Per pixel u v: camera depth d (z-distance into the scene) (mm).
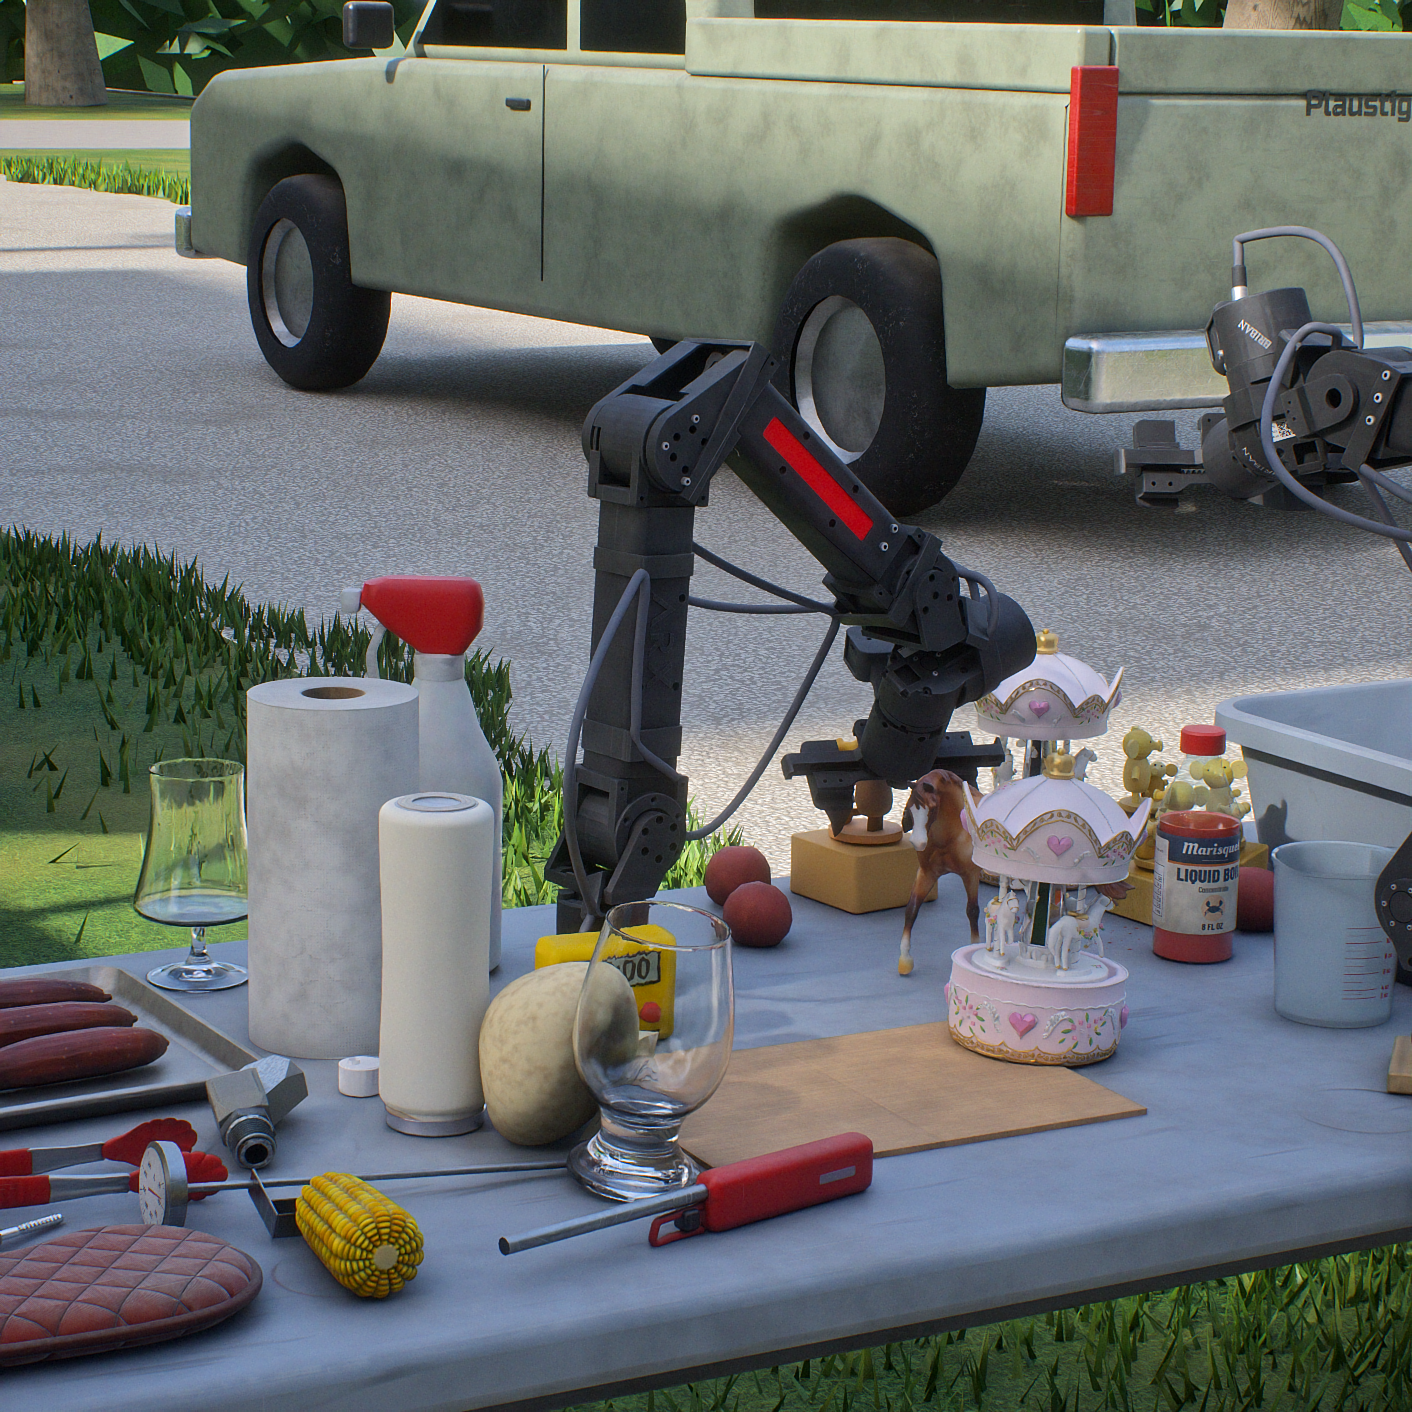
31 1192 1864
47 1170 1917
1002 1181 1959
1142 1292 1990
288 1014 2159
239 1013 2255
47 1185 1866
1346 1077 2167
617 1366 1759
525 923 2492
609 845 2257
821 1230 1874
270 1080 2010
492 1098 1972
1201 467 2299
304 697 2149
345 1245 1741
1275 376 2124
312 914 2141
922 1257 1846
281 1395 1666
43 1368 1662
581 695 2136
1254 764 2671
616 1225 1875
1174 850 2409
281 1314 1737
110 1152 1934
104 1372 1658
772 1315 1800
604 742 2262
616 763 2255
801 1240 1858
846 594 2397
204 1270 1721
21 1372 1656
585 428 2262
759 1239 1858
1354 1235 1996
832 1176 1910
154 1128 1947
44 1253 1739
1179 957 2420
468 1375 1716
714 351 2291
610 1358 1756
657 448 2201
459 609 2307
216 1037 2150
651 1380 1833
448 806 1989
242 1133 1941
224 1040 2140
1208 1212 1937
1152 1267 1923
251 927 2175
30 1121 2011
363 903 2145
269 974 2162
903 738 2440
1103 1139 2037
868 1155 1927
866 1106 2076
